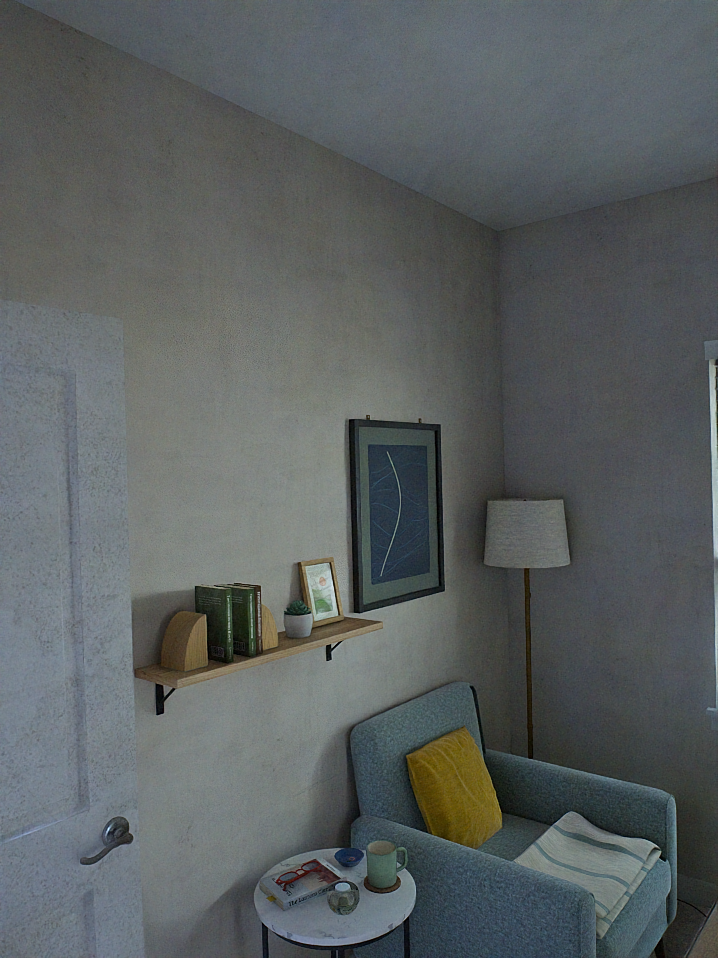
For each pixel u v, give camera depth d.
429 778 2.313
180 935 1.871
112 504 1.591
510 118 2.199
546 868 2.193
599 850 2.279
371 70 1.914
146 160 1.837
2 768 1.395
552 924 1.845
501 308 3.252
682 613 2.789
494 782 2.734
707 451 2.721
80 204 1.695
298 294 2.258
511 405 3.231
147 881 1.799
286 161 2.227
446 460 2.891
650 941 2.225
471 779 2.418
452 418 2.931
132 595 1.786
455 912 2.025
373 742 2.315
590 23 1.723
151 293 1.844
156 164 1.860
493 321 3.207
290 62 1.865
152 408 1.841
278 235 2.195
